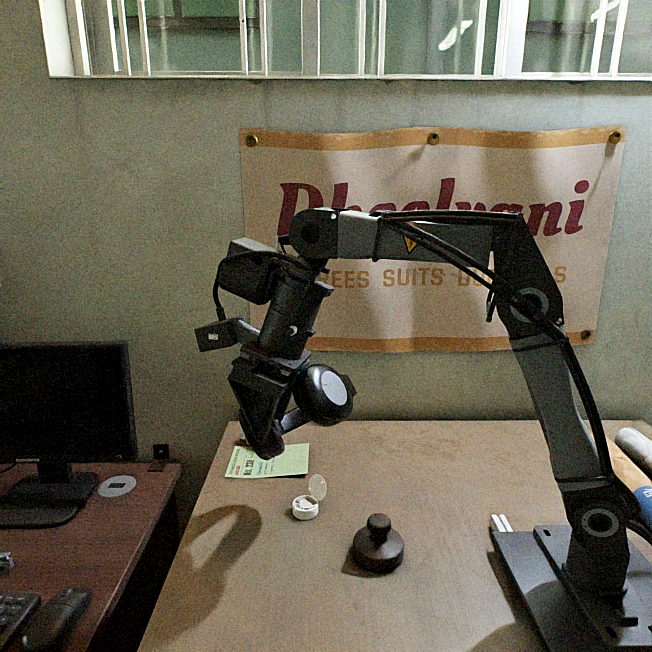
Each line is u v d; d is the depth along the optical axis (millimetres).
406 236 515
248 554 686
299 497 786
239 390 601
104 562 817
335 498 808
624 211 970
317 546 701
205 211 962
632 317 1033
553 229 967
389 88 901
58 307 1016
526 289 497
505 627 574
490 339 1028
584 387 507
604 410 1096
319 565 667
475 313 1009
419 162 932
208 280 1002
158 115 911
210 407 1085
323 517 762
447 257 499
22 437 905
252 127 919
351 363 1058
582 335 1036
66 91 898
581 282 1002
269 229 967
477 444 977
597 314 1027
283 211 957
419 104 910
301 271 584
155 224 969
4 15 862
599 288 1010
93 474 1042
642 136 930
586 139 924
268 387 577
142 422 1094
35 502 951
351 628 572
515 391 1080
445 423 1062
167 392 1073
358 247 548
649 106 914
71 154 930
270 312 608
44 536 876
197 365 1056
